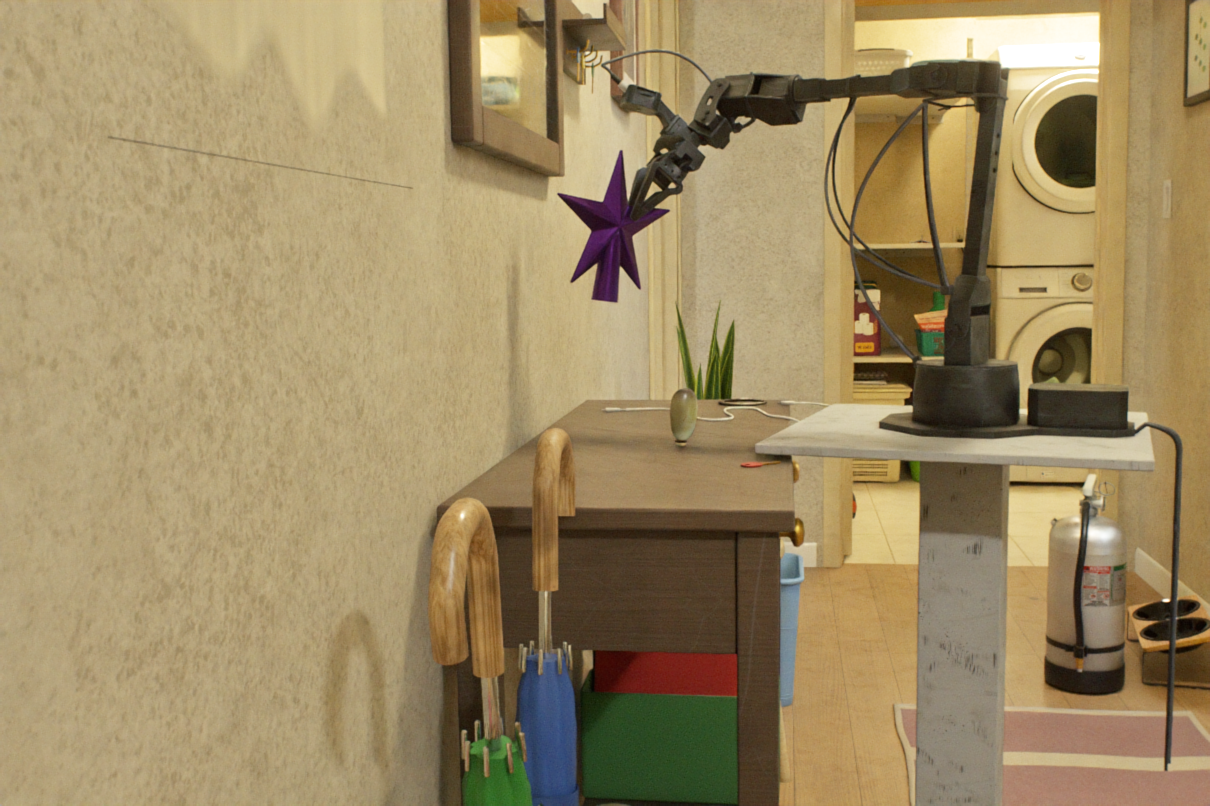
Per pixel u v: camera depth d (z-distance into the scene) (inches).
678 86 159.74
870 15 204.82
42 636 22.97
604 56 96.04
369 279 41.35
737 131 66.48
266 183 33.06
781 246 161.70
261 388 32.75
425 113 47.83
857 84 61.97
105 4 25.11
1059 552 115.63
